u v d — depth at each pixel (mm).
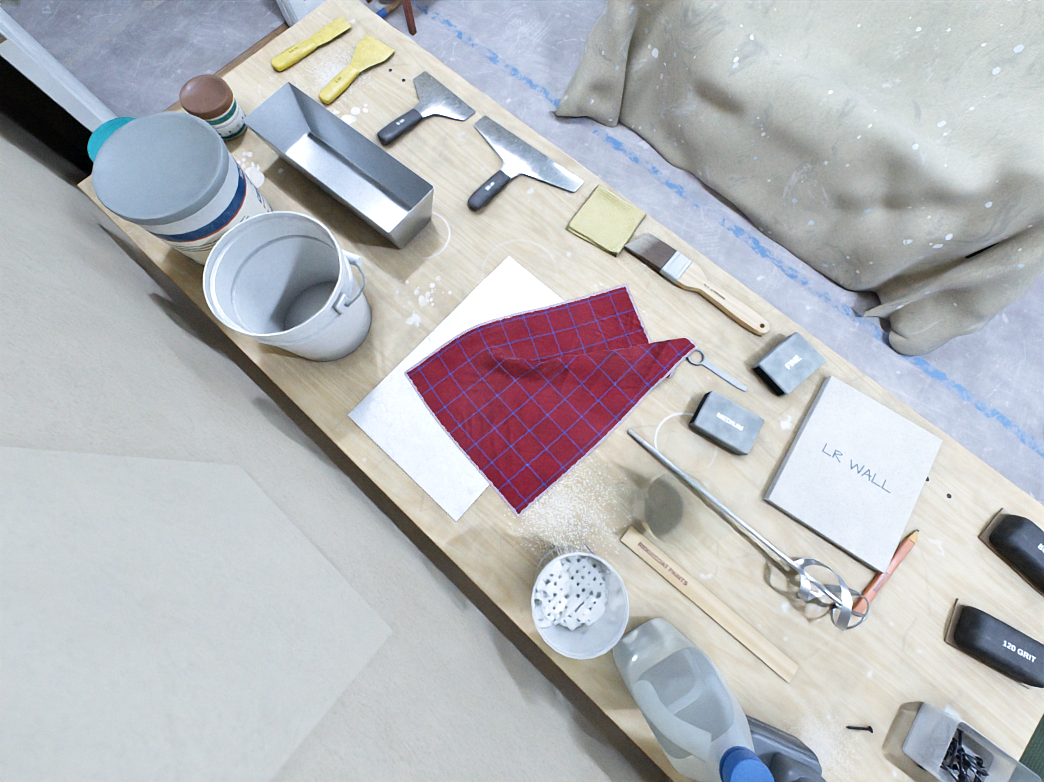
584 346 695
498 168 783
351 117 811
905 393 1500
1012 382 1511
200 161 586
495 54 1876
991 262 1199
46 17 1927
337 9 878
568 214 760
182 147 592
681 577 610
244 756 198
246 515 372
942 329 1408
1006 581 612
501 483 643
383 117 812
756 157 1465
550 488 642
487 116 810
